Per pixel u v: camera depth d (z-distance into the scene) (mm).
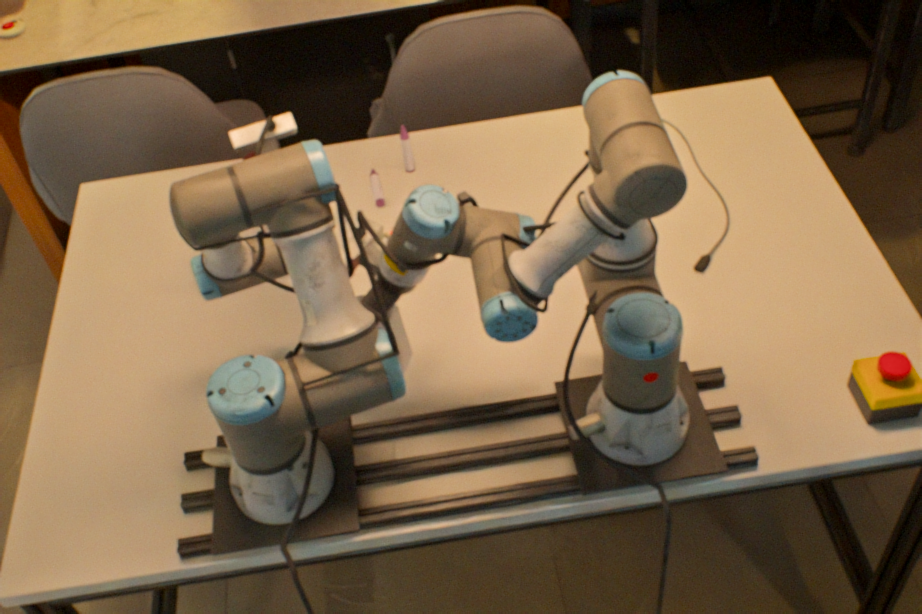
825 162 2726
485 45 1787
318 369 1139
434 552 2023
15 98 2280
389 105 1901
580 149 1716
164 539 1261
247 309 1527
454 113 1916
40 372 2468
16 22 2168
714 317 1427
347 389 1139
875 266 1464
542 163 1700
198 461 1315
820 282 1453
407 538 1246
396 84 1844
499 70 1841
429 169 1718
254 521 1235
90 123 1795
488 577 1974
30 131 1790
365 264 1100
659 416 1198
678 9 3302
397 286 1235
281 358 1452
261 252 1163
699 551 1969
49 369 1481
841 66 3019
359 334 1133
